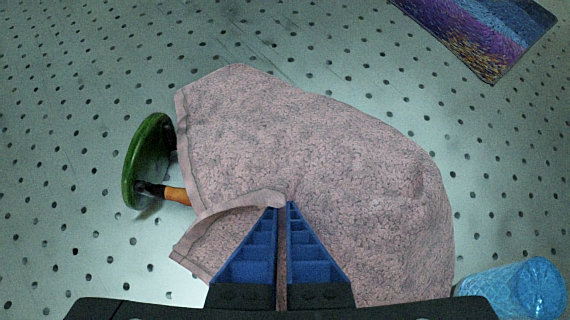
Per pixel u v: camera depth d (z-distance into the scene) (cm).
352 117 21.0
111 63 29.2
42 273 20.1
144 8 32.9
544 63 31.6
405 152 17.9
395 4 33.6
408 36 31.5
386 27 31.9
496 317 6.7
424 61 30.0
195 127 22.0
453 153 25.6
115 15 32.6
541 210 23.4
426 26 32.2
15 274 19.9
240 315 7.3
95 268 20.7
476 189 24.2
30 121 26.2
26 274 19.9
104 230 22.1
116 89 27.7
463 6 34.7
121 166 24.4
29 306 18.9
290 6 32.8
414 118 27.0
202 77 26.4
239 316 7.3
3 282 19.6
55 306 19.1
